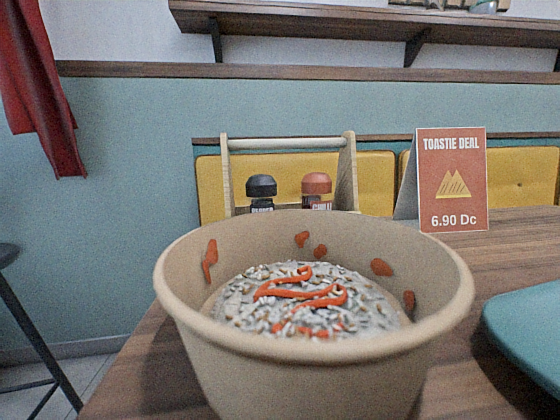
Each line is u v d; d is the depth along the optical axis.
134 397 0.098
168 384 0.103
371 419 0.069
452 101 0.919
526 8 0.869
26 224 0.805
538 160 0.909
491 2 0.747
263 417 0.070
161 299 0.073
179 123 0.796
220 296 0.141
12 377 0.874
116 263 0.885
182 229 0.889
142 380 0.105
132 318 0.952
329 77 0.823
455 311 0.062
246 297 0.139
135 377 0.107
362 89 0.856
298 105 0.838
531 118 0.989
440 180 0.289
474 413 0.088
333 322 0.117
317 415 0.065
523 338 0.098
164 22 0.718
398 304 0.137
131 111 0.765
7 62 0.584
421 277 0.121
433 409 0.090
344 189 0.264
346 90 0.849
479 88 0.921
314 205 0.247
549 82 0.953
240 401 0.071
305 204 0.286
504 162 0.890
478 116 0.951
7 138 0.734
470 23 0.733
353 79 0.837
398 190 0.874
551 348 0.100
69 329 0.924
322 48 0.802
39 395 0.802
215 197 0.753
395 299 0.142
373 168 0.815
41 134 0.664
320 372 0.057
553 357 0.088
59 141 0.746
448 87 0.902
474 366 0.107
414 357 0.063
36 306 0.882
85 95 0.736
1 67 0.585
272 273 0.164
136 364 0.114
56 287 0.875
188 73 0.757
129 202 0.836
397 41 0.825
